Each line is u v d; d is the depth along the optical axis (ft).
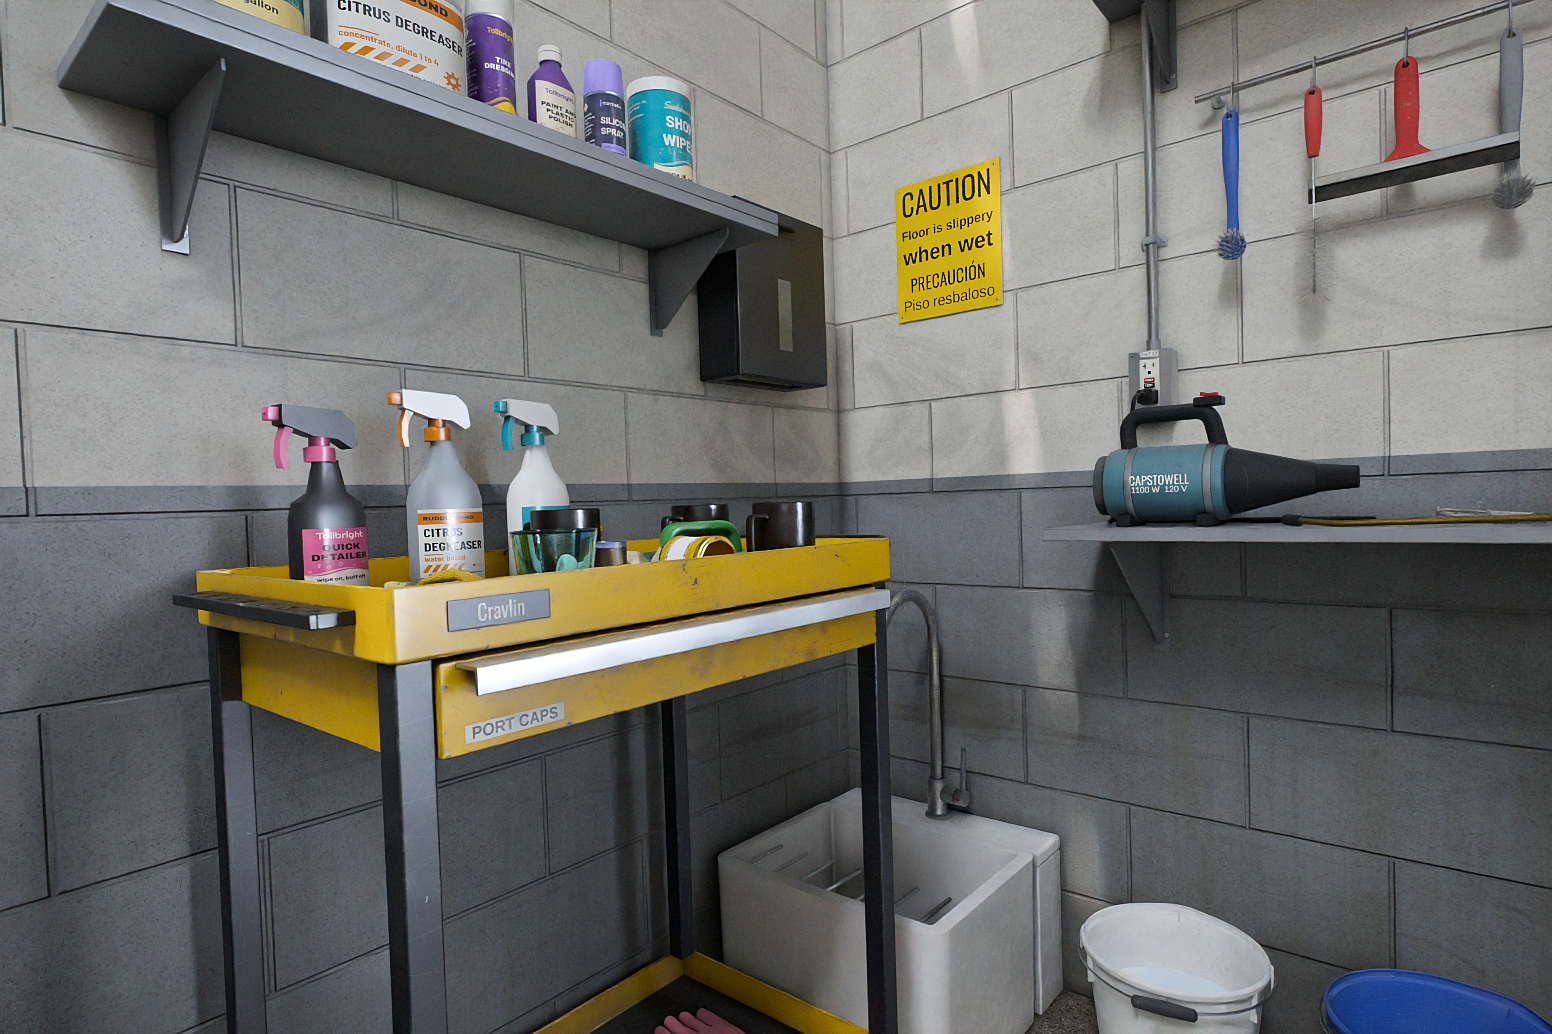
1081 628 5.367
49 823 2.909
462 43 3.552
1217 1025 4.051
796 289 5.553
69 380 2.963
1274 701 4.681
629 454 4.919
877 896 3.980
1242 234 4.457
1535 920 4.009
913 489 6.125
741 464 5.668
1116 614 5.221
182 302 3.224
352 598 2.276
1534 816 3.996
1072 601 5.398
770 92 5.932
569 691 2.587
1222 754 4.864
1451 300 4.119
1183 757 5.002
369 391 3.766
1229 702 4.829
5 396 2.834
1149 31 4.879
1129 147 5.061
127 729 3.079
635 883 4.924
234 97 3.051
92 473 3.010
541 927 4.429
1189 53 4.828
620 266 4.878
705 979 4.937
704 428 5.399
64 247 2.955
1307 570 4.553
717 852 5.455
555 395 4.527
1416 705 4.270
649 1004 4.756
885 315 6.223
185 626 3.220
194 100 2.971
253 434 3.407
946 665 6.009
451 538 3.501
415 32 3.358
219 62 2.793
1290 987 4.688
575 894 4.597
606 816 4.764
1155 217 4.913
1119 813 5.260
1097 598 5.293
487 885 4.190
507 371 4.304
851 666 6.551
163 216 3.168
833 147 6.464
